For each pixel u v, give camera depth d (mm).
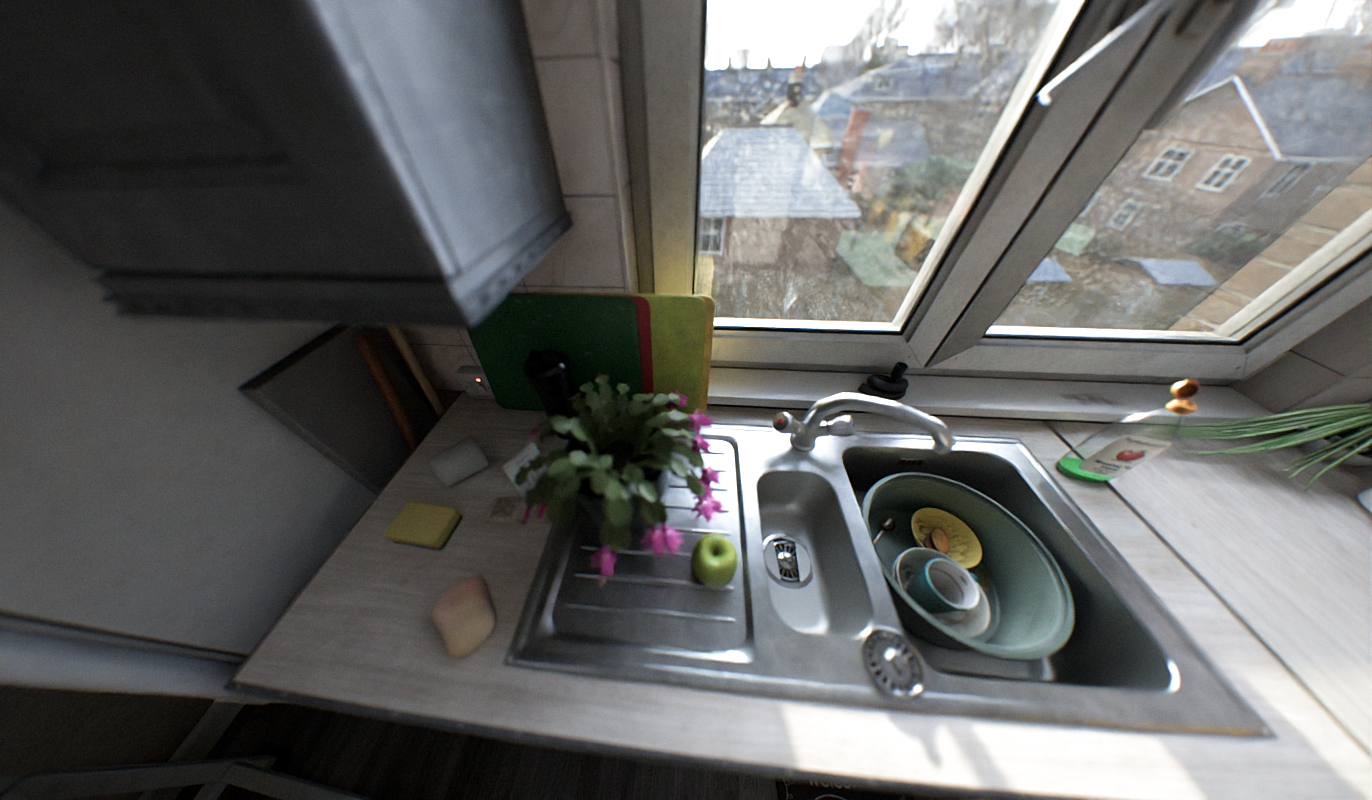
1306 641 423
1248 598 465
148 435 408
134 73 194
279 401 516
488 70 314
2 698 653
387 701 412
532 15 372
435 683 425
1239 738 361
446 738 997
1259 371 699
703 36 432
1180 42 382
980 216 539
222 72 196
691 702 407
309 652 450
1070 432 711
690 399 744
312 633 467
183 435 439
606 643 454
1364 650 411
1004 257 575
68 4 174
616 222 526
